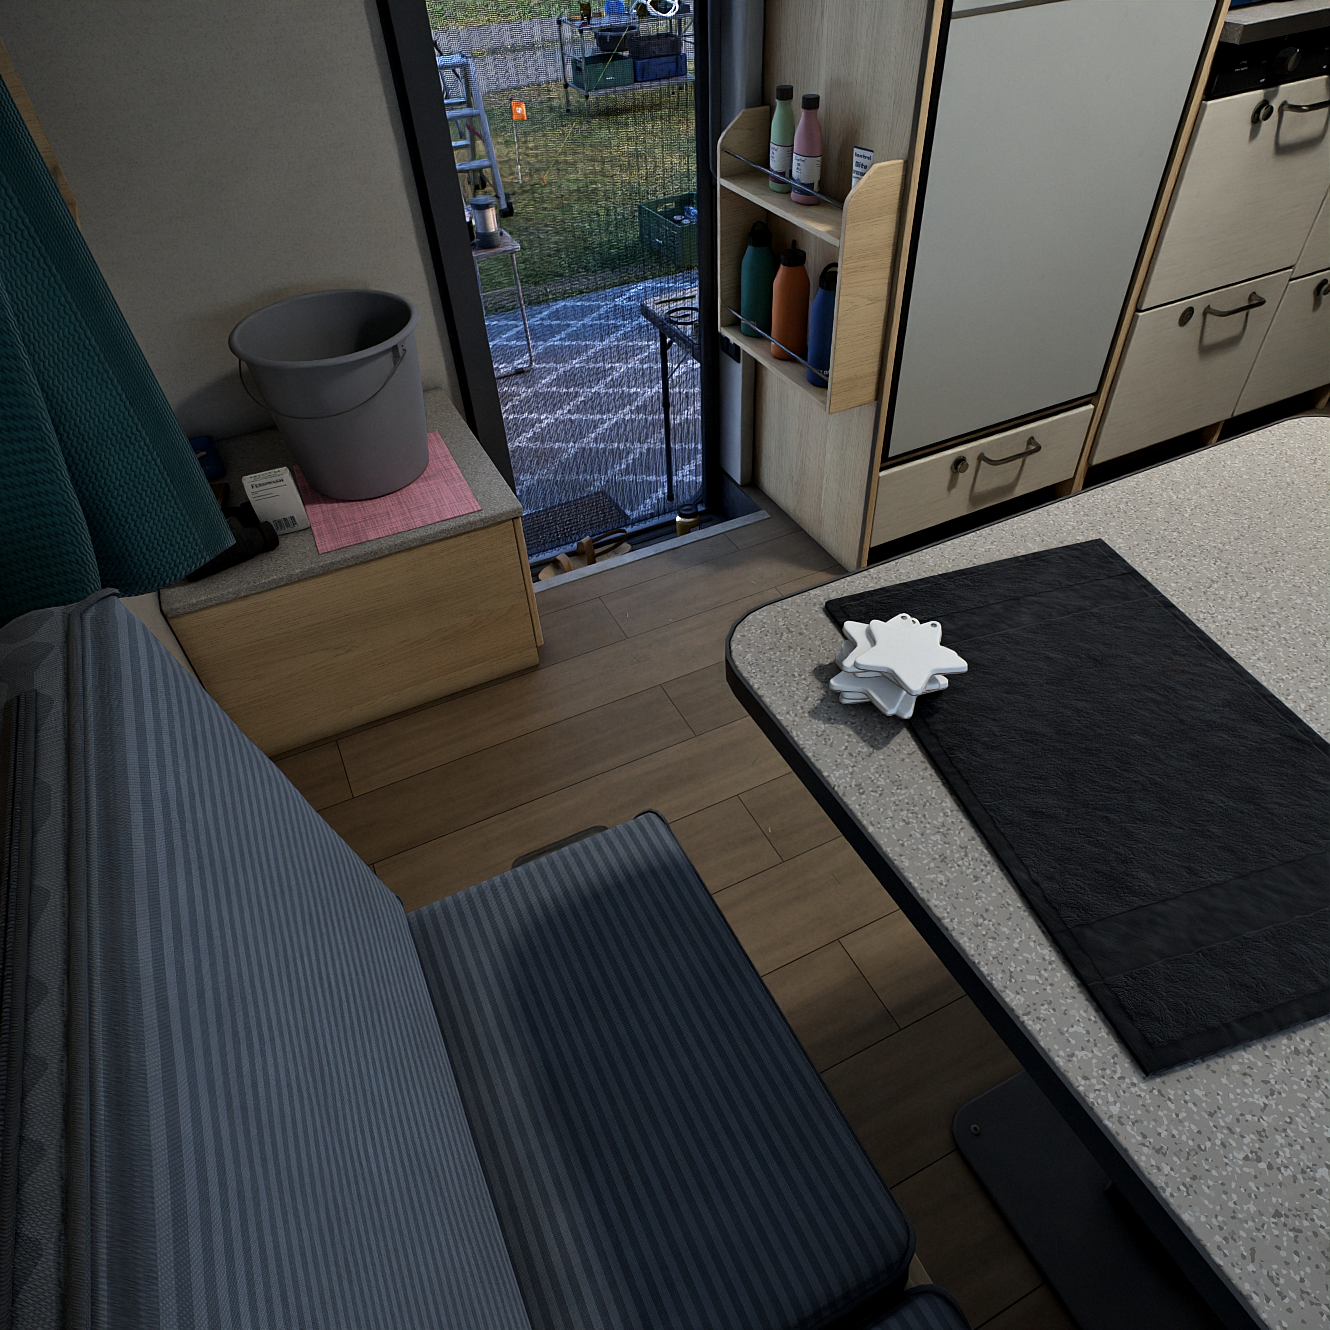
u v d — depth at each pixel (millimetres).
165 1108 335
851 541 1907
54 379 638
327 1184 431
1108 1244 1034
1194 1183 440
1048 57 1384
